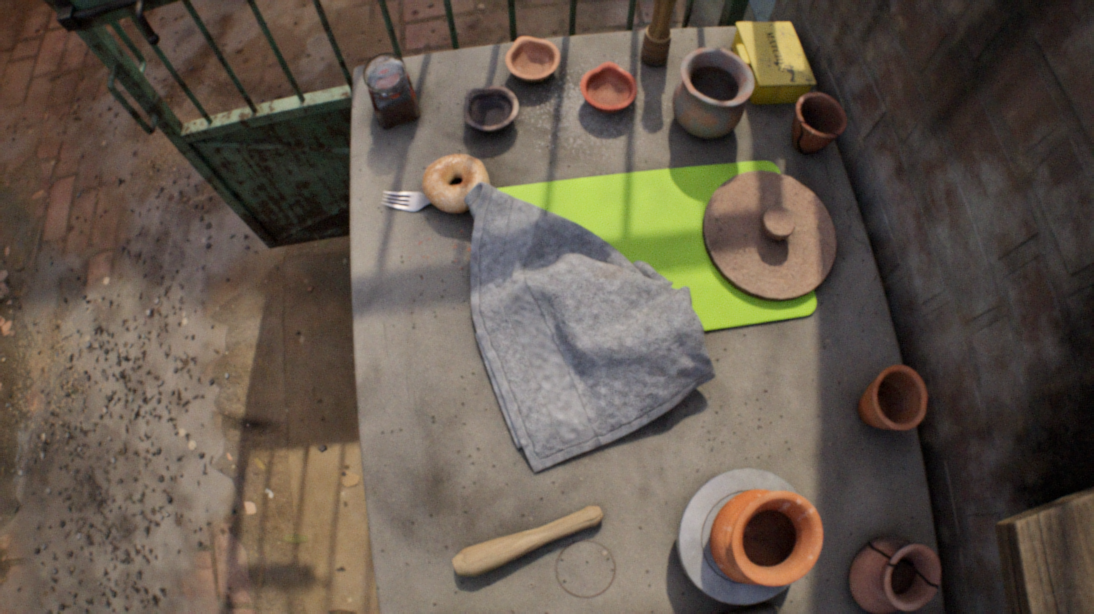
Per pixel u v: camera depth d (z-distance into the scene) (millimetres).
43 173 1813
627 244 797
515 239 775
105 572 1401
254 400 1576
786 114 870
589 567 680
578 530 677
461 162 807
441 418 731
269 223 1542
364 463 713
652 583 674
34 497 1456
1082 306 451
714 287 780
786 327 770
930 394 733
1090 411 446
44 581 1383
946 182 645
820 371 752
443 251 796
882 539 647
